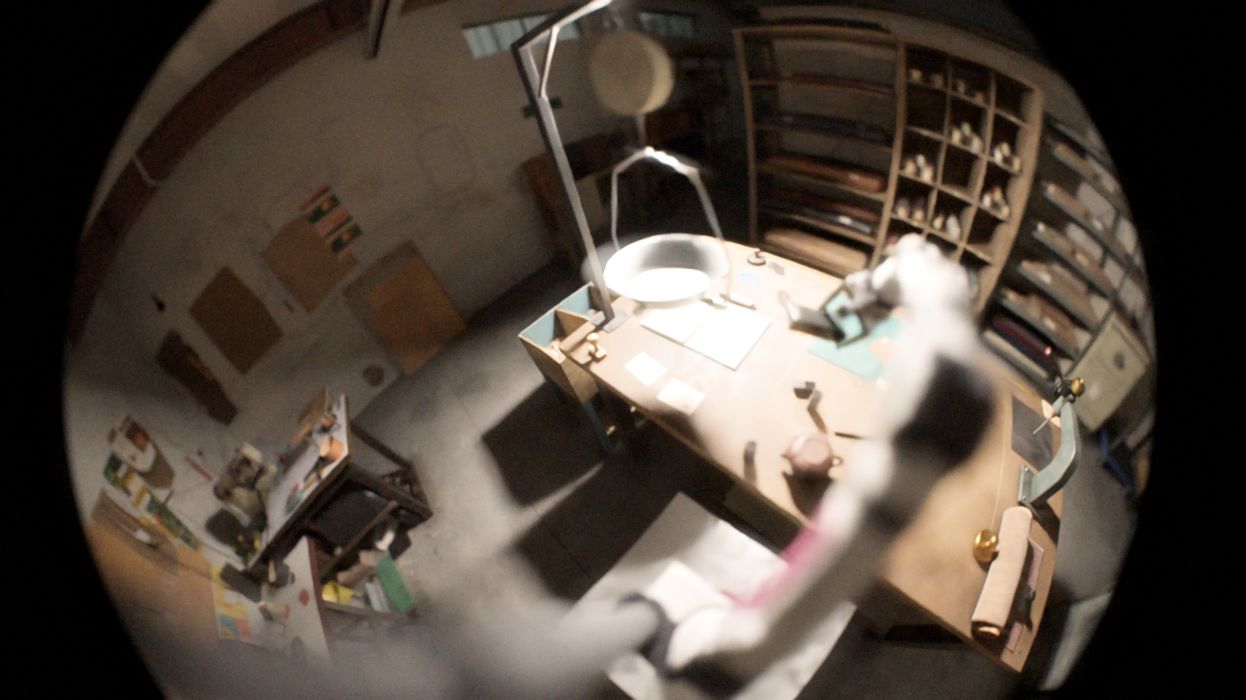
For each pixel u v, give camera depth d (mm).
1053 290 528
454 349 2731
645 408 776
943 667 431
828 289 882
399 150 1765
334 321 2053
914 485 98
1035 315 739
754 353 797
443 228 2392
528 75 460
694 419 721
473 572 1380
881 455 118
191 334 1001
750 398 715
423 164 1968
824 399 654
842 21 671
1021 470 307
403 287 2355
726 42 2979
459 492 1727
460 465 1859
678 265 730
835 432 589
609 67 342
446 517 1630
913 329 137
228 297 1216
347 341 2212
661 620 335
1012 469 330
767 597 165
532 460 1763
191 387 1077
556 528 1466
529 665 71
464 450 1931
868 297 311
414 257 2315
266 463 1306
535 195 2645
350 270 1976
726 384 759
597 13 1895
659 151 3288
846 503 135
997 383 70
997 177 691
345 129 1360
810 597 135
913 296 148
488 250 2802
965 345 95
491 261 2882
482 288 2960
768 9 1061
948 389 85
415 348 2634
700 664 200
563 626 118
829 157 1752
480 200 2486
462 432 2038
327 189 1514
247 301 1372
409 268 2324
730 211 3235
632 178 2931
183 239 687
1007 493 310
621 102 387
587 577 1273
